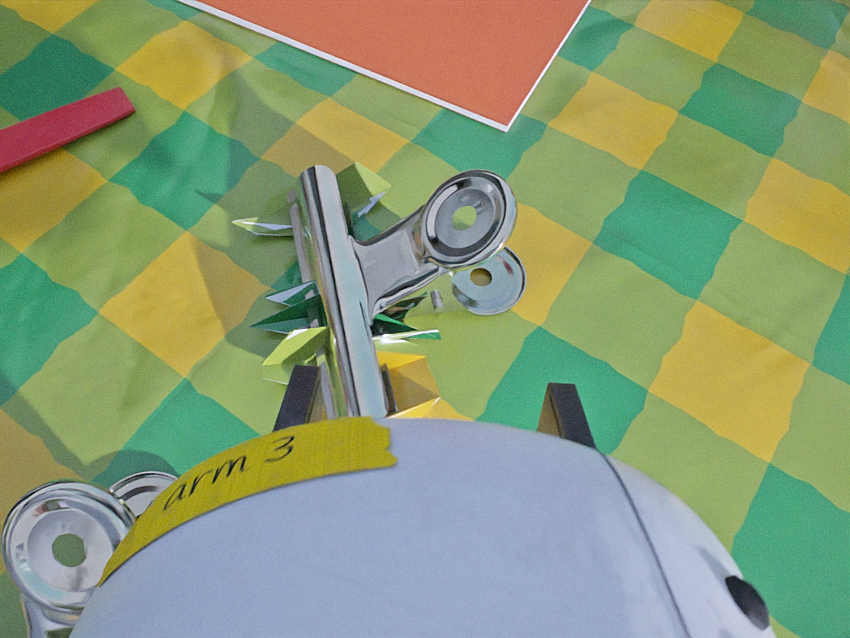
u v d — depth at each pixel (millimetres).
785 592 129
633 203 176
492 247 129
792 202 179
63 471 137
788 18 221
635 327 158
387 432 59
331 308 144
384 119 190
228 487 56
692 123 194
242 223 164
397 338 147
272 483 54
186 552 51
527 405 147
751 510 137
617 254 169
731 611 51
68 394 145
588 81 201
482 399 147
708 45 212
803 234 172
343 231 153
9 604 123
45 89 192
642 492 59
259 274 162
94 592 57
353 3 211
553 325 158
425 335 149
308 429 62
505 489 53
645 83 202
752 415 147
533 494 53
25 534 100
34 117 181
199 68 195
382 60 198
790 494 139
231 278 162
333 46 201
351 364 136
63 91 192
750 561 132
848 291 163
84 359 149
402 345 147
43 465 138
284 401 85
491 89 194
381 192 171
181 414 143
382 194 170
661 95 199
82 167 178
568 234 172
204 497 56
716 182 180
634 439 144
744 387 150
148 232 168
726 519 136
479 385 149
